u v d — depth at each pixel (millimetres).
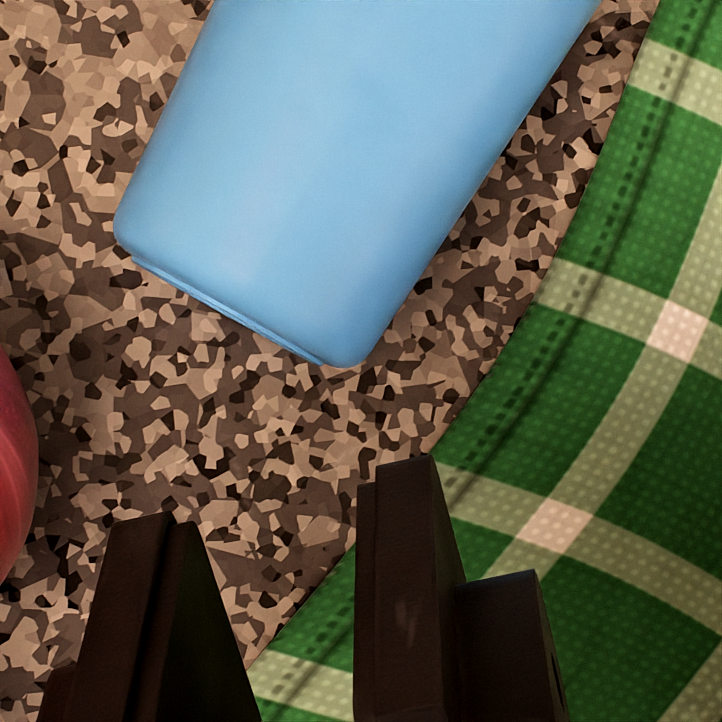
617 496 352
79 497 338
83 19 341
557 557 350
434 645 137
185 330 342
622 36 356
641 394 353
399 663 136
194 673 156
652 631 352
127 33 342
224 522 341
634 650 351
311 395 345
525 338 350
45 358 337
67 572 337
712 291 356
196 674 156
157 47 343
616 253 353
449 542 164
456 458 347
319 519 344
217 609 170
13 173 338
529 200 352
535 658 146
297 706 341
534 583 156
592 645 349
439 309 349
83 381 338
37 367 337
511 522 348
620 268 353
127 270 340
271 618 342
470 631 152
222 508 341
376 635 140
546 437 350
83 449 338
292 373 344
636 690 350
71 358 338
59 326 338
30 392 337
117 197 340
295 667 340
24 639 335
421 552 149
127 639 149
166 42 343
